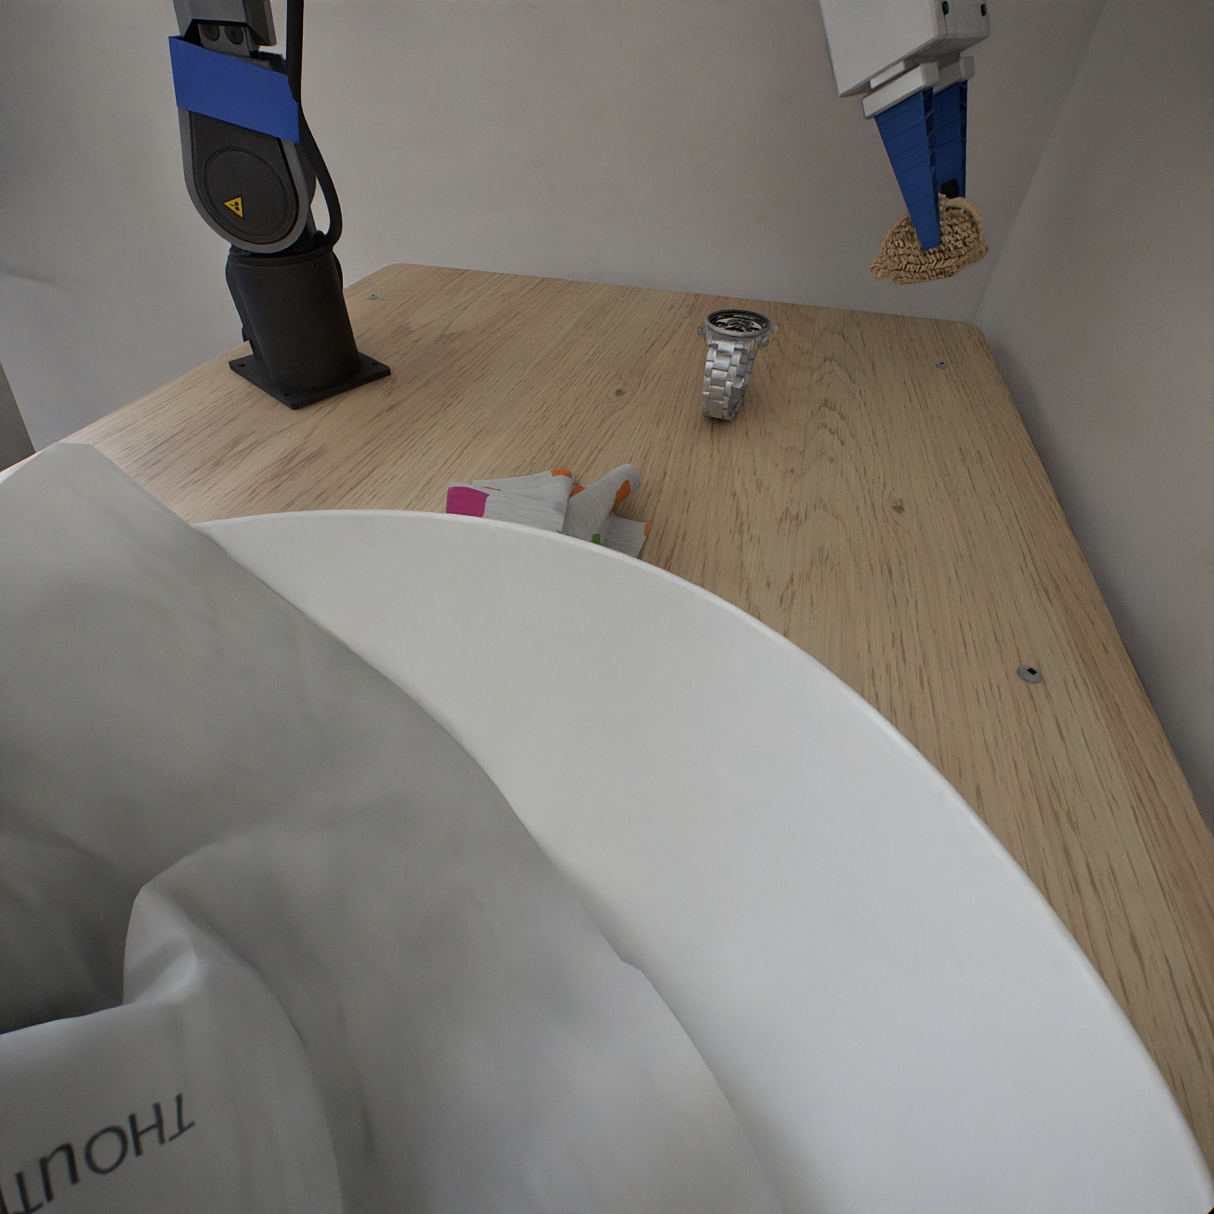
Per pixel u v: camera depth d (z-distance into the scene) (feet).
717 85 1.877
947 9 1.085
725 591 0.948
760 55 1.805
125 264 2.946
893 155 1.234
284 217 1.160
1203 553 0.859
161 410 1.361
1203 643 0.826
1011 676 0.830
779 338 1.700
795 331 1.740
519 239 2.342
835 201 1.981
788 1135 0.437
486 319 1.785
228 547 0.609
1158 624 0.915
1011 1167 0.349
